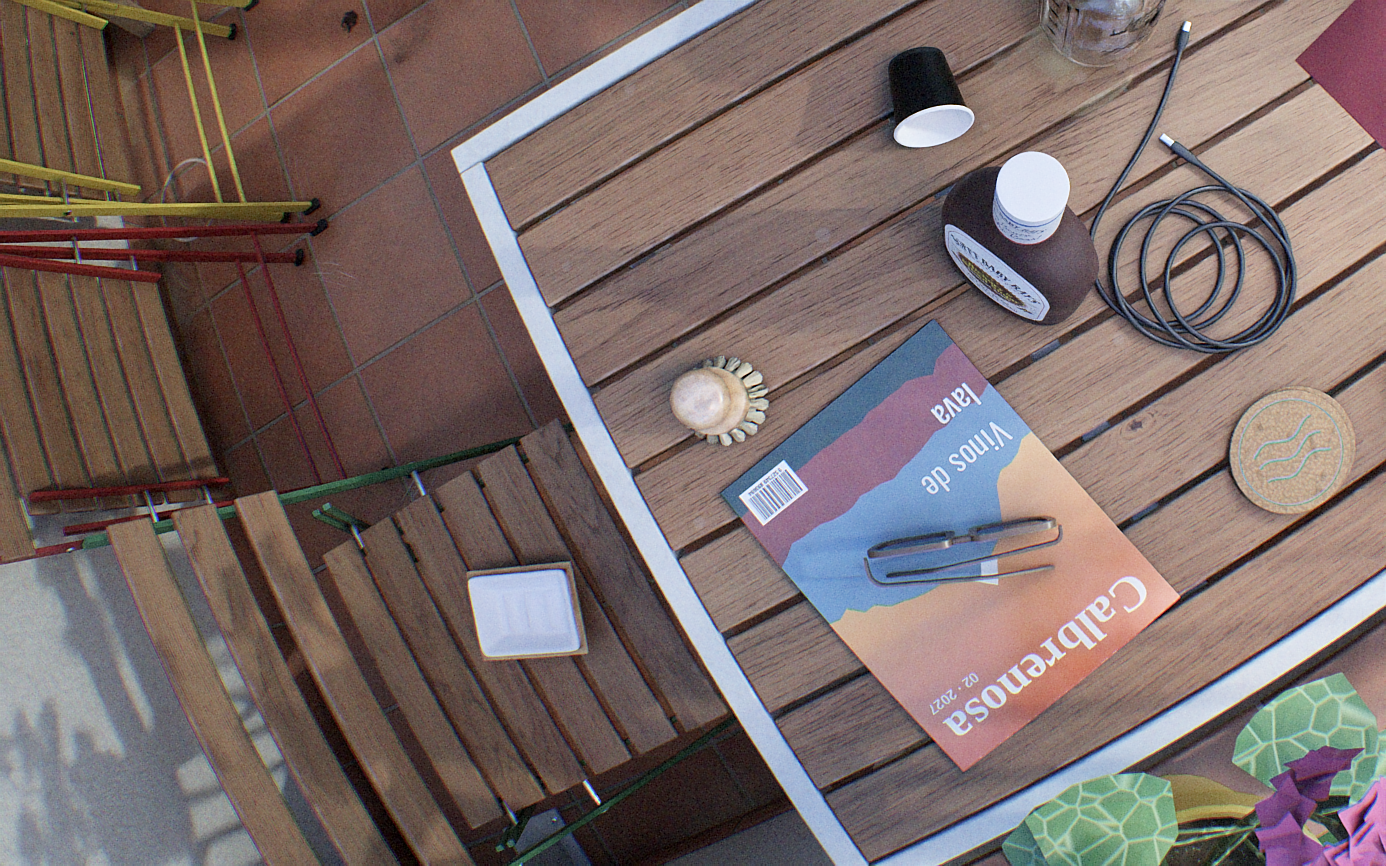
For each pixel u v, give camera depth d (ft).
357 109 5.382
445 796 4.464
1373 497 2.575
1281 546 2.550
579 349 2.690
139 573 2.305
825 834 2.376
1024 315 2.587
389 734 2.709
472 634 3.339
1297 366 2.663
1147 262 2.734
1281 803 0.938
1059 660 2.477
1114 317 2.701
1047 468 2.597
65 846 2.261
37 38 3.966
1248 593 2.522
